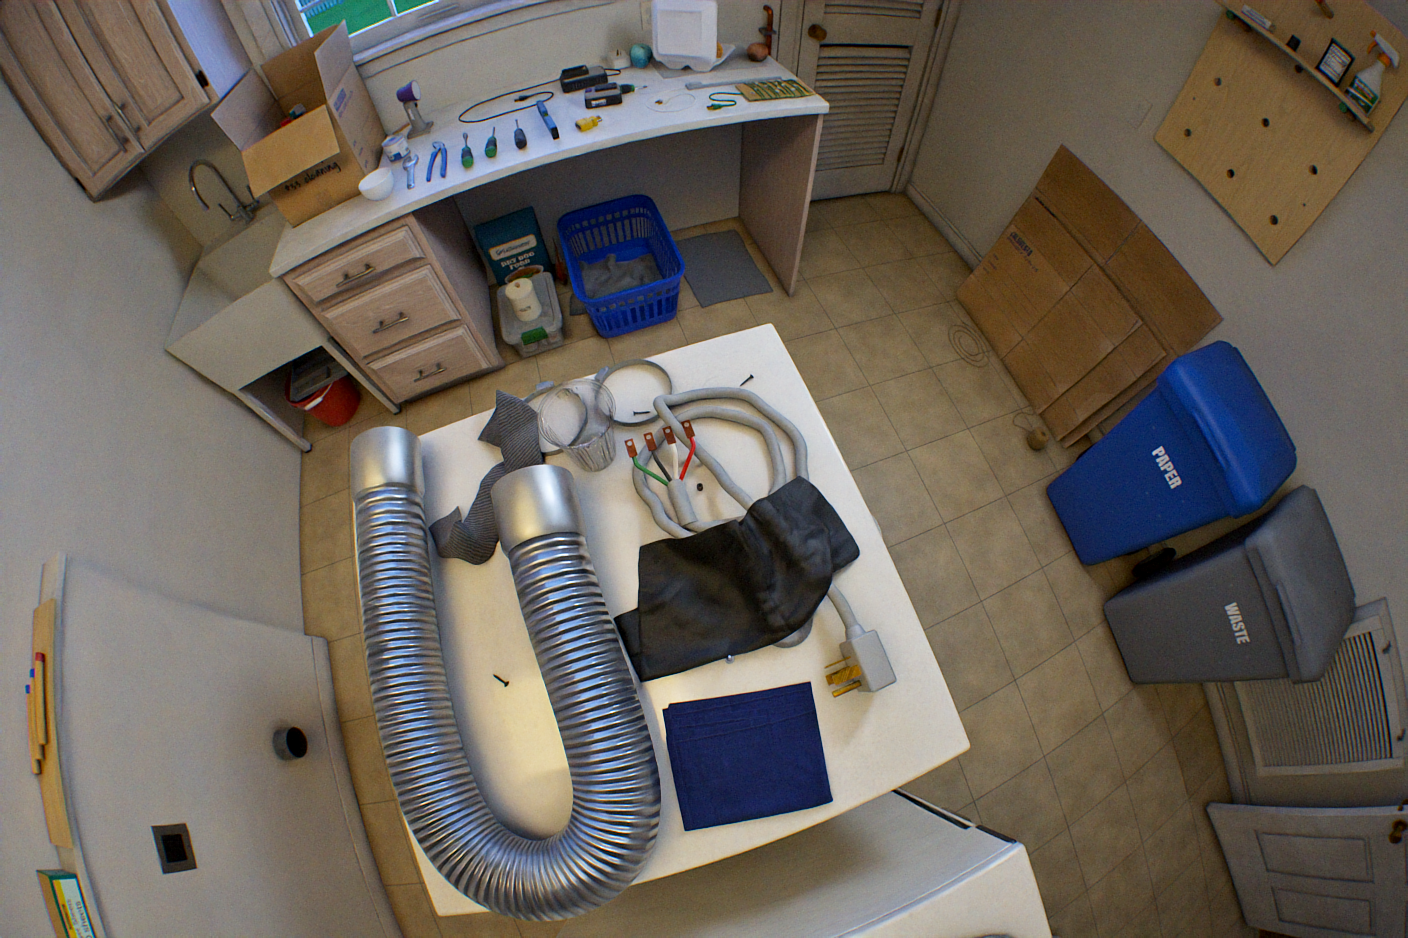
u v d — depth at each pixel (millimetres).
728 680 567
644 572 618
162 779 581
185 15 447
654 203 1944
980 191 1917
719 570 608
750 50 1319
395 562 530
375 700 465
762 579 570
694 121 1182
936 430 1820
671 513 651
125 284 817
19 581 381
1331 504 778
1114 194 1267
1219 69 641
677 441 693
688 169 1968
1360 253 500
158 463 952
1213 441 875
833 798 509
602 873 400
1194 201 982
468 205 1727
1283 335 844
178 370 1085
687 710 551
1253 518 1095
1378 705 517
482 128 1217
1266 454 823
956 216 2146
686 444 658
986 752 1354
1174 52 761
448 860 392
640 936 585
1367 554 649
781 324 2017
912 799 807
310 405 1607
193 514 1076
